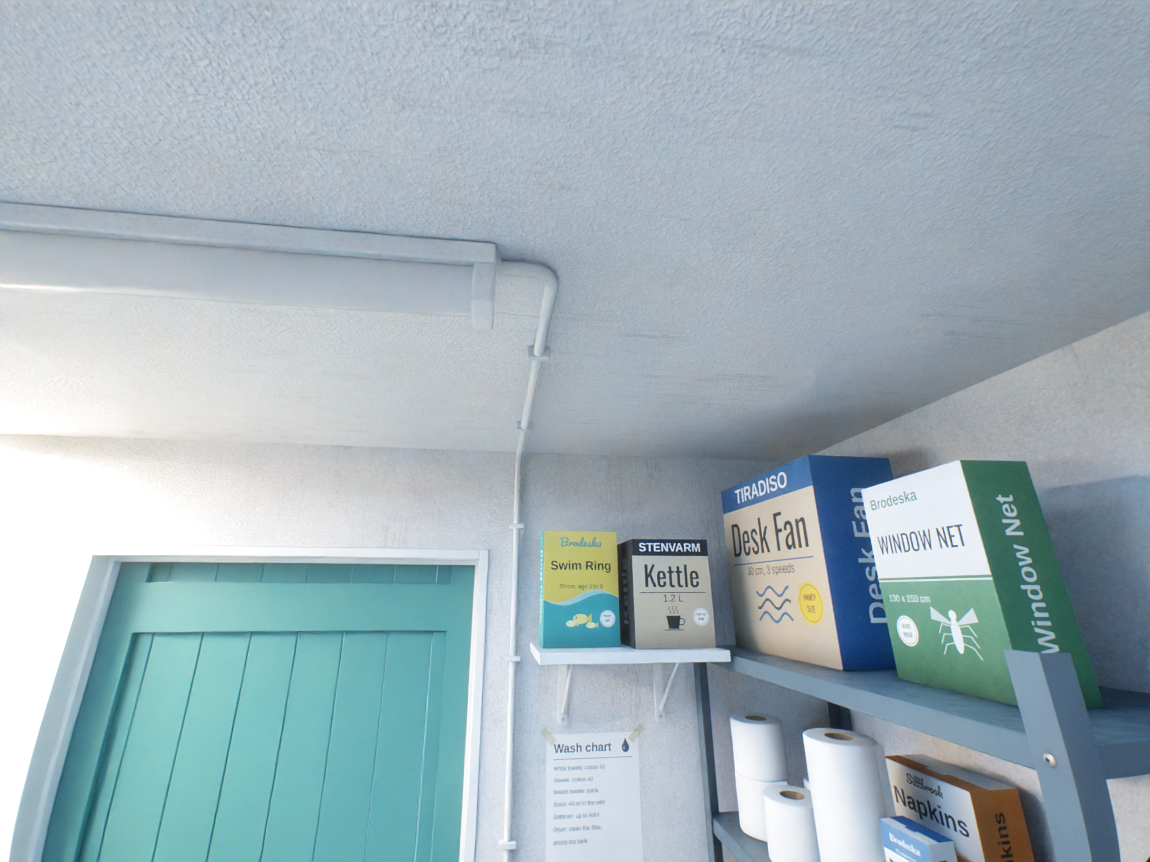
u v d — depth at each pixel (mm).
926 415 978
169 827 1046
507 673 1136
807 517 902
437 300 510
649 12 315
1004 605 574
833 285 597
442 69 350
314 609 1197
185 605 1165
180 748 1091
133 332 707
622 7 313
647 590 1040
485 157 422
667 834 1073
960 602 625
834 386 891
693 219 492
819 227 502
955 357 779
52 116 386
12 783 962
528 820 1050
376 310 521
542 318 640
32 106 378
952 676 635
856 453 1166
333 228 504
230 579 1210
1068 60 343
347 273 493
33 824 982
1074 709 421
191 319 673
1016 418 808
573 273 577
